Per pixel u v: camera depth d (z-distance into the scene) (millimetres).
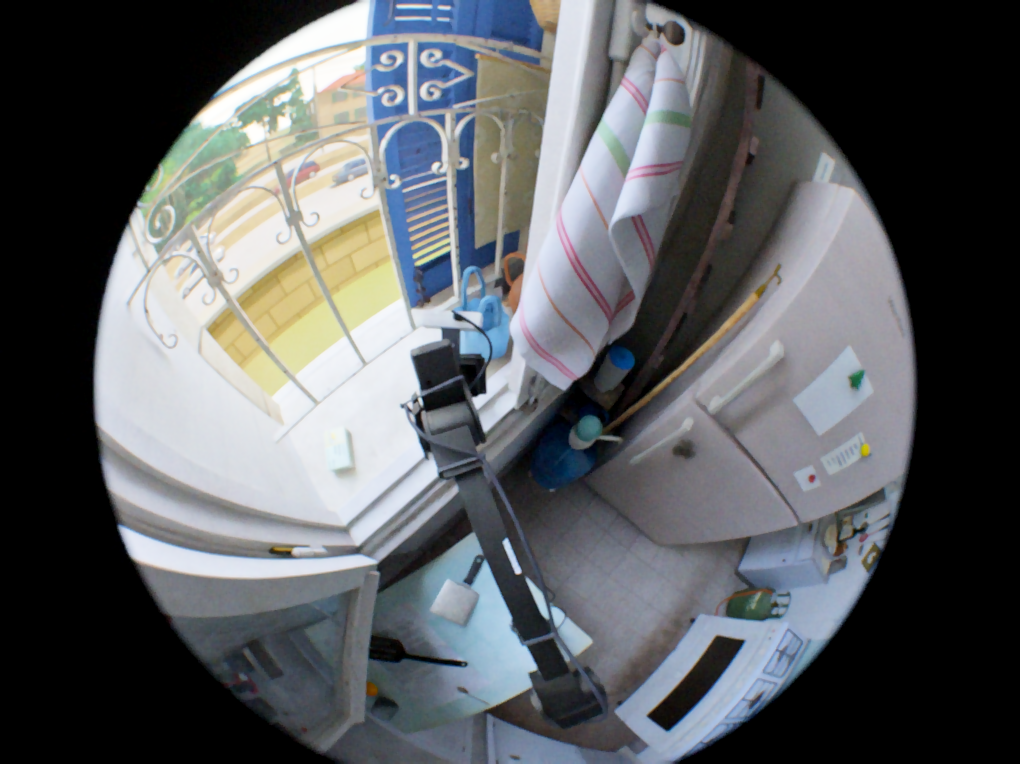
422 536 984
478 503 269
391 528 488
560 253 218
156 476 62
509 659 520
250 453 319
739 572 1113
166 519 55
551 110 159
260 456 350
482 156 424
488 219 586
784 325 305
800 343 287
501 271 745
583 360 351
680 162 131
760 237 609
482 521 260
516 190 573
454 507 1056
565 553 1345
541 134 459
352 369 561
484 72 239
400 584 630
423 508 545
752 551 1103
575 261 216
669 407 817
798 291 245
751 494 565
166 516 56
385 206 354
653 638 997
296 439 562
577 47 79
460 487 275
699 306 1071
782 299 305
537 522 1437
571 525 1434
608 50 68
